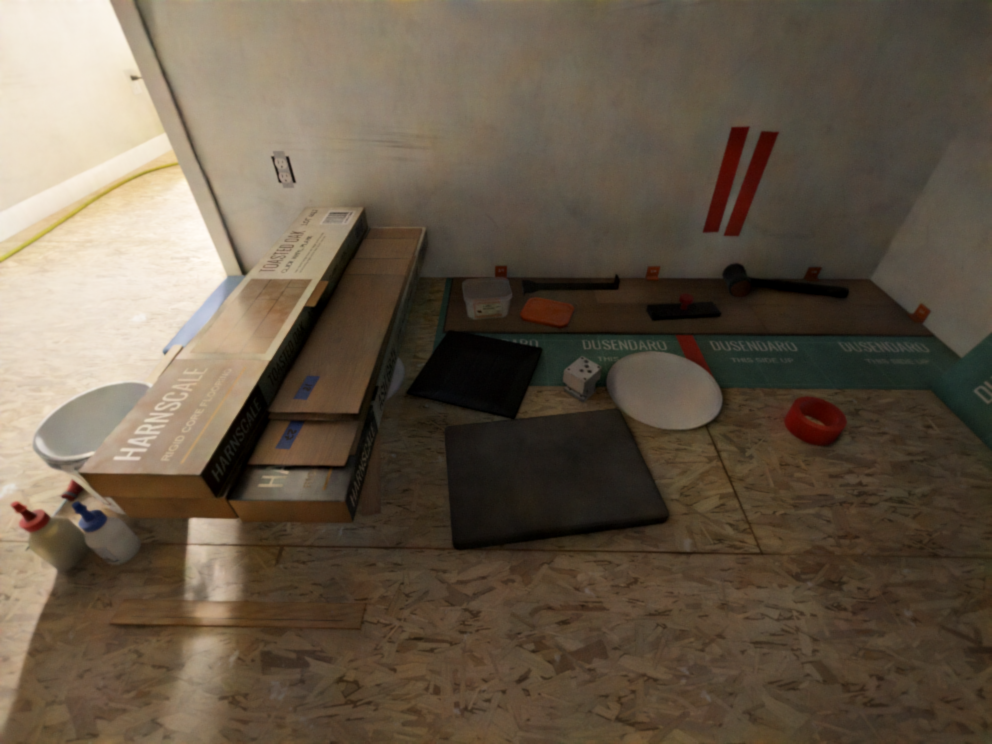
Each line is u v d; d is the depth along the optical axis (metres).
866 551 0.823
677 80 1.180
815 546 0.830
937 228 1.298
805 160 1.298
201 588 0.780
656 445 1.008
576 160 1.311
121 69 2.364
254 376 0.788
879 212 1.389
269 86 1.208
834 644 0.710
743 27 1.107
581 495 0.873
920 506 0.891
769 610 0.748
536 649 0.708
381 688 0.670
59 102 2.036
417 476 0.950
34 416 1.085
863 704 0.652
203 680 0.679
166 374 0.793
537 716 0.644
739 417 1.069
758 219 1.411
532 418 1.024
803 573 0.794
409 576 0.794
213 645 0.714
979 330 1.181
